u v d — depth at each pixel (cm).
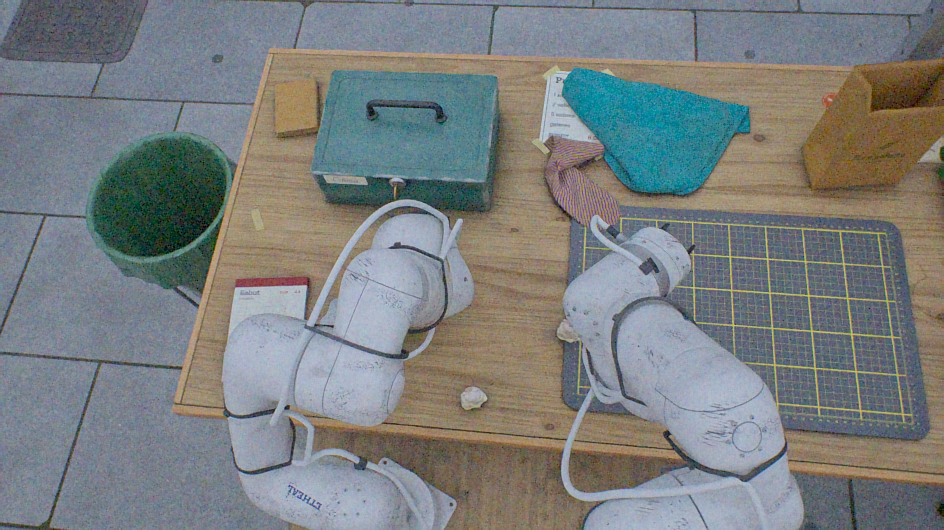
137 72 215.1
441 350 95.1
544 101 110.2
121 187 127.2
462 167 96.1
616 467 100.0
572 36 207.9
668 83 109.8
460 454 102.4
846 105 90.5
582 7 212.3
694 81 109.6
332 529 74.3
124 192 128.2
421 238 75.0
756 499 49.8
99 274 187.8
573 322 72.7
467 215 103.1
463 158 96.6
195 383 95.9
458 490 100.4
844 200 99.5
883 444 86.0
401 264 63.3
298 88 113.2
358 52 117.1
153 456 166.8
